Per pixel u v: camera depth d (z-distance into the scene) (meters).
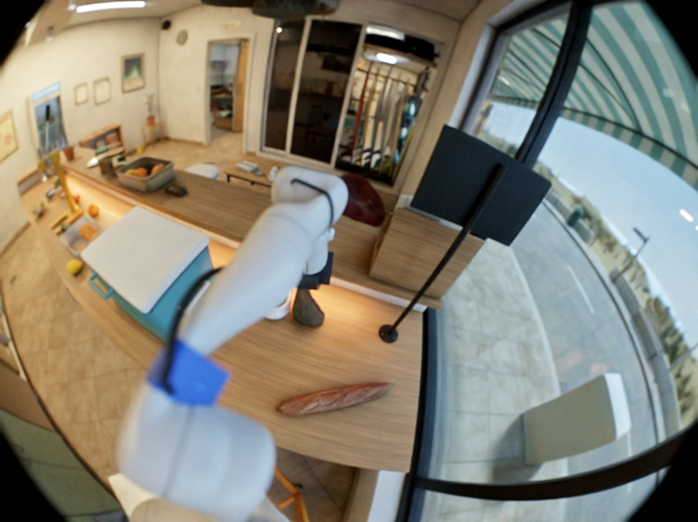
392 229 0.545
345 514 0.674
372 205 2.756
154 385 0.085
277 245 0.192
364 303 0.778
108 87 1.730
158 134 3.491
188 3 1.551
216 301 0.141
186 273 0.452
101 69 1.379
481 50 1.105
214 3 0.721
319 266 0.415
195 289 0.145
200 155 3.282
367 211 2.631
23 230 0.920
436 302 0.654
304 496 0.744
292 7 0.863
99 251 0.361
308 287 0.438
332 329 0.676
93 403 0.614
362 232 0.827
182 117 3.269
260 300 0.168
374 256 0.667
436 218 0.519
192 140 3.589
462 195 0.371
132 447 0.052
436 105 2.332
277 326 0.639
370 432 0.464
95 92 1.525
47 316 0.728
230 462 0.083
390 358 0.641
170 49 2.287
